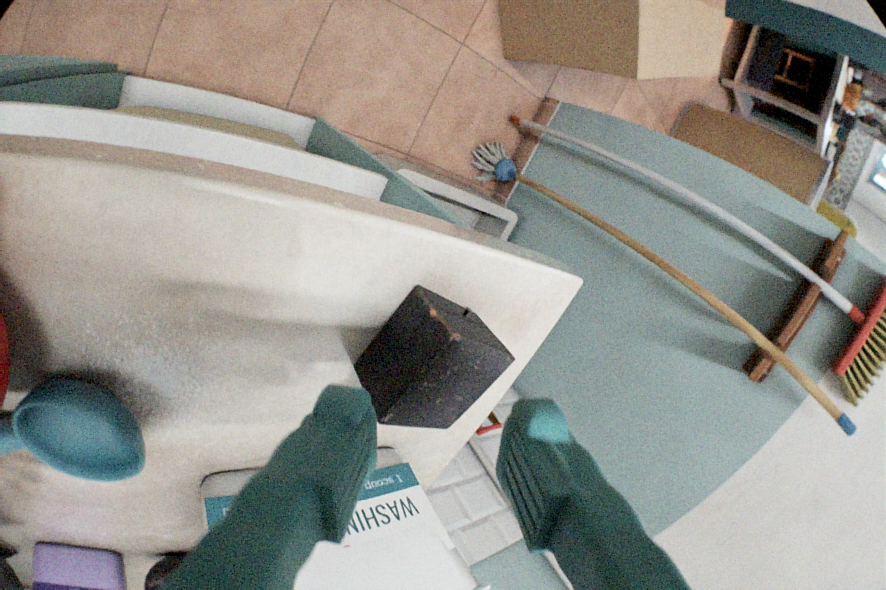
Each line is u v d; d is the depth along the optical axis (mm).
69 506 122
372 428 97
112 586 141
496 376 170
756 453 537
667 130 1531
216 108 636
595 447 880
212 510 148
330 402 91
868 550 230
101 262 82
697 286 622
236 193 98
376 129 926
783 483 466
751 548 479
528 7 720
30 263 64
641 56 559
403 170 846
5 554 95
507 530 637
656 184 794
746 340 597
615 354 870
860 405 352
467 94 976
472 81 952
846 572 255
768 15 721
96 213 73
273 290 126
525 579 551
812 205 992
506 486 95
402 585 154
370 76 815
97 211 73
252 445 174
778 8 635
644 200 824
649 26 511
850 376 359
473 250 165
